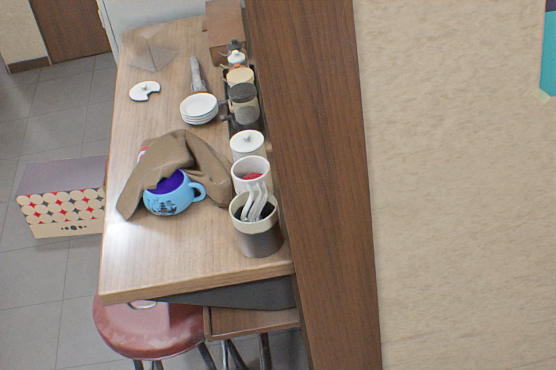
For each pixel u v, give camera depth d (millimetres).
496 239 1437
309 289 1451
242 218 1435
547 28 1128
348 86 1150
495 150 1285
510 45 1144
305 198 1292
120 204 1605
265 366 2008
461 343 1654
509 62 1165
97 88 3595
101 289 1441
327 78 1136
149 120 1838
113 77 3647
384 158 1269
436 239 1416
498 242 1443
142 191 1549
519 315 1612
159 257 1484
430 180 1314
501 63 1165
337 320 1524
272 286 1509
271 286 1508
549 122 1256
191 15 2222
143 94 1910
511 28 1124
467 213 1379
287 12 1055
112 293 1435
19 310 2588
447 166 1297
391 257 1435
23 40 3728
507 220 1405
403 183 1311
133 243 1524
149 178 1565
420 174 1302
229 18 2030
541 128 1263
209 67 1977
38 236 2849
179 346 1691
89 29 3732
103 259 1502
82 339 2452
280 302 1544
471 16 1103
